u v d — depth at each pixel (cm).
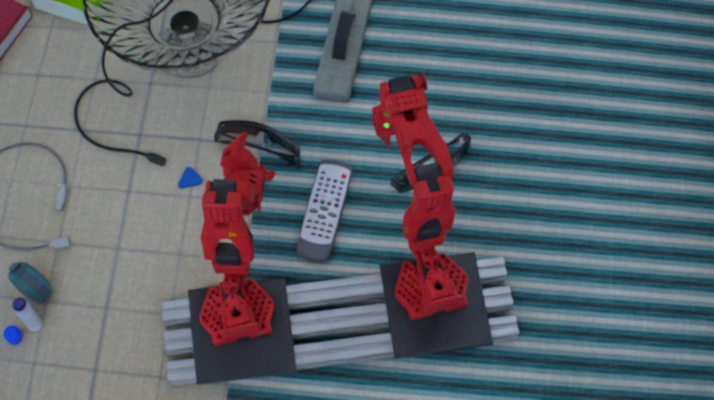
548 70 181.6
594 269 166.5
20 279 158.5
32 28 184.9
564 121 177.5
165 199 171.2
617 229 169.4
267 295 159.0
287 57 182.3
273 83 180.1
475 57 182.6
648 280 165.8
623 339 161.8
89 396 157.6
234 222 142.2
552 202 171.3
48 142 175.4
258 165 173.8
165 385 158.5
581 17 186.3
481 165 174.0
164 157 174.3
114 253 167.2
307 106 178.3
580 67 182.0
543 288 165.2
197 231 168.9
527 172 173.5
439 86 180.1
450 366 160.0
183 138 175.8
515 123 177.3
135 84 180.1
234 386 158.4
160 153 174.6
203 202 139.7
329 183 170.0
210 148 175.0
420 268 156.4
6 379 158.4
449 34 184.5
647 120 177.8
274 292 160.8
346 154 174.6
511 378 159.2
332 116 177.6
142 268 166.2
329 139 175.8
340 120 177.3
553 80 180.8
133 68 181.4
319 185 170.0
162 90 179.6
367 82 180.3
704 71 182.0
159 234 168.6
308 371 159.5
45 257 166.8
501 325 160.0
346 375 159.3
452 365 160.0
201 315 157.5
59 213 170.0
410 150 143.7
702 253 167.7
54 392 157.7
